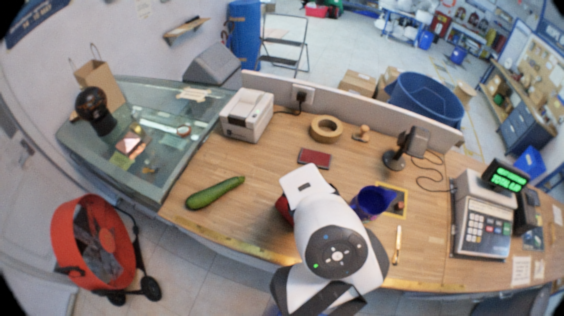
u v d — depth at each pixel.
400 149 0.723
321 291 0.243
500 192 0.582
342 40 3.587
